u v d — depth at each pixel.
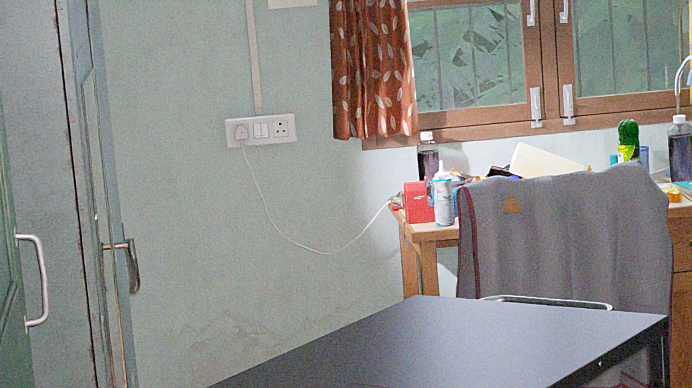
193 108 5.013
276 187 5.077
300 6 4.987
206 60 4.993
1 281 2.547
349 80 5.017
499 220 4.261
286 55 5.013
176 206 5.057
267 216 5.036
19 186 2.956
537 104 5.100
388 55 4.958
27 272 2.983
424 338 3.204
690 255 4.669
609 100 5.121
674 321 4.706
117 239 3.682
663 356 3.223
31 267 2.982
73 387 3.026
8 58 2.917
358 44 4.995
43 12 2.910
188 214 5.065
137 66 4.976
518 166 4.888
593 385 4.369
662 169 5.173
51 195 2.964
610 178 4.296
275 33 4.999
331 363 3.082
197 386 5.156
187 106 5.010
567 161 4.924
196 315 5.120
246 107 5.027
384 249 5.141
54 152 2.952
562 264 4.286
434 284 4.618
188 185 5.050
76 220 2.976
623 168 4.293
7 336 2.445
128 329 3.778
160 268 5.085
